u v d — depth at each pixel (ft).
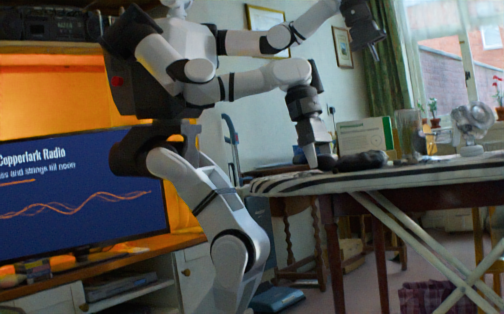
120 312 7.620
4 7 7.178
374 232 7.250
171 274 8.102
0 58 7.168
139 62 5.797
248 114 12.295
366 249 12.775
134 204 7.450
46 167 6.812
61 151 6.923
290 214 13.008
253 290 6.207
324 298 10.947
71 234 6.967
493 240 7.070
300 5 14.410
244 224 5.906
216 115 9.594
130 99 5.995
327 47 15.344
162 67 5.103
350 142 6.034
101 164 7.212
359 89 16.684
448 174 4.084
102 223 7.199
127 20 5.293
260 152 12.537
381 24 16.546
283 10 13.739
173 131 5.956
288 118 13.516
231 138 10.699
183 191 5.936
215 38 6.522
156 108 5.878
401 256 12.135
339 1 6.078
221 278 5.792
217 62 6.651
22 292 6.047
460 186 5.444
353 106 16.268
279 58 13.293
